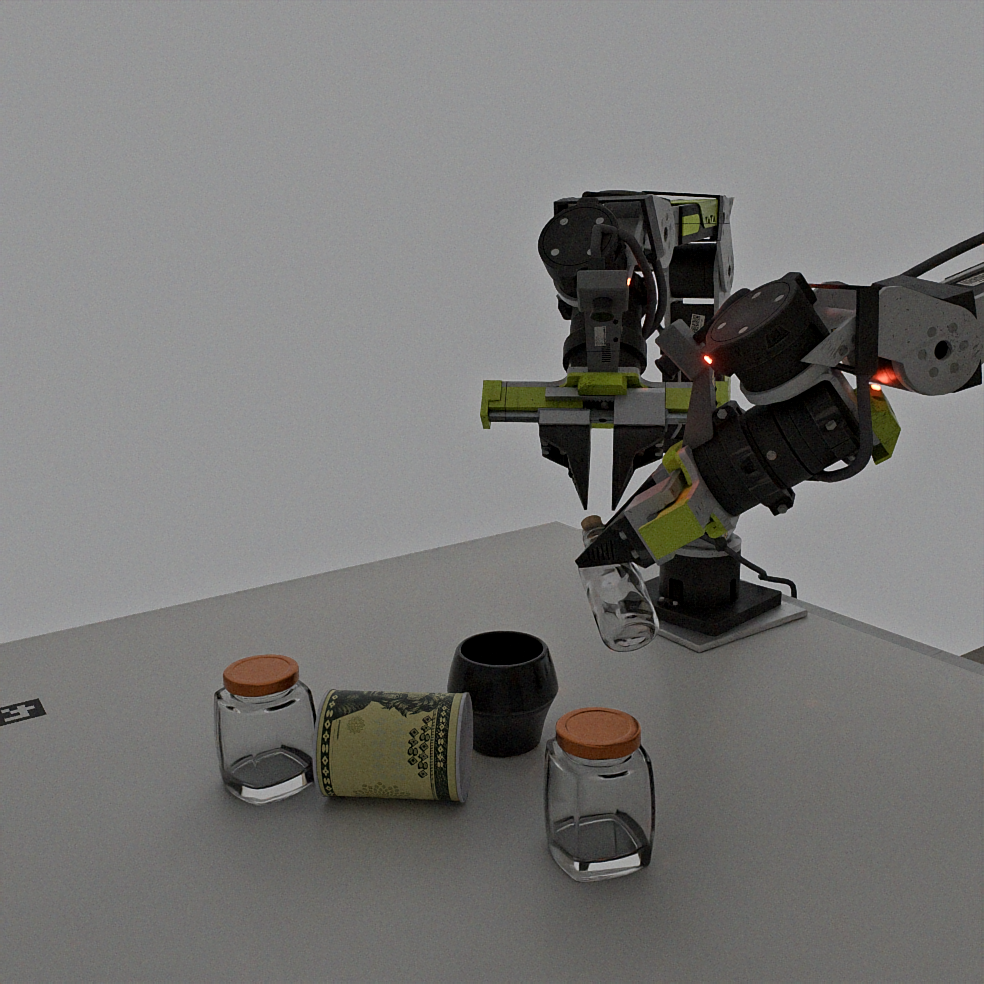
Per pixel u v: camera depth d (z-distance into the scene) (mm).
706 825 780
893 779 839
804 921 671
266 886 719
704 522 594
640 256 749
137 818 806
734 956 640
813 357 581
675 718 950
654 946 651
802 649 1097
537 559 1413
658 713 960
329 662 1090
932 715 945
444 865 738
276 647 1132
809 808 800
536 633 1156
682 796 820
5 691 1037
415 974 631
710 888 706
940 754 876
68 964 646
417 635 1157
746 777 846
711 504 626
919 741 899
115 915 691
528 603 1248
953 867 723
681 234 878
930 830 768
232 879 727
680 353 632
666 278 1053
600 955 644
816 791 823
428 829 783
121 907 699
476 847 759
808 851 745
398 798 826
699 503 606
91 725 961
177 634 1175
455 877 724
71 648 1142
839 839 759
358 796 811
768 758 876
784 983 617
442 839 770
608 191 913
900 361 594
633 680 1031
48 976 636
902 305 586
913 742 897
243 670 829
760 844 755
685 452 640
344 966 639
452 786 784
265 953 652
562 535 1520
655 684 1021
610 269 741
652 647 1111
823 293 645
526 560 1409
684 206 876
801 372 589
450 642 1136
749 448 621
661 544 590
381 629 1177
